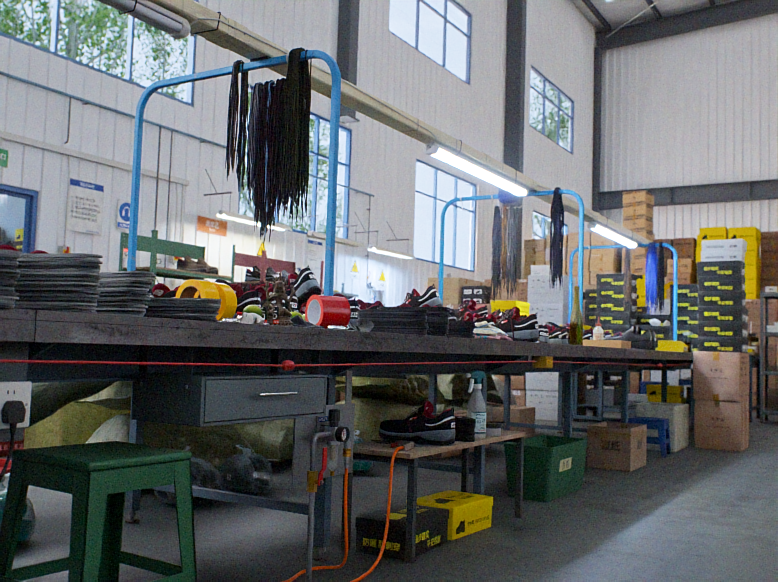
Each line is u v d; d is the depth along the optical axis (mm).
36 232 7532
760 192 19780
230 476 3759
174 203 8986
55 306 1626
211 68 9497
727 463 5542
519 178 4813
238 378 2000
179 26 2522
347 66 11527
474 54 15617
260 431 4641
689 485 4525
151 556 2663
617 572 2653
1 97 7232
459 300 9391
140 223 8567
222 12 9663
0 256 1459
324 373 2766
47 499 3548
